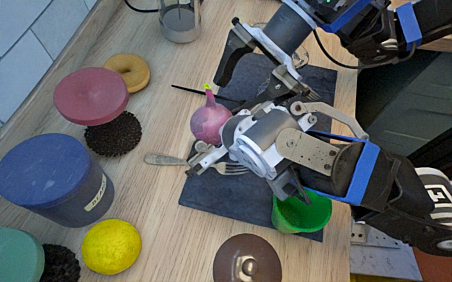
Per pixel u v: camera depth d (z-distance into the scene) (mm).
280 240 494
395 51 520
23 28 500
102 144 536
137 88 604
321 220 417
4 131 503
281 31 389
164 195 518
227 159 555
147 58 667
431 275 1367
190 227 494
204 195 518
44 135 413
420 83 906
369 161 281
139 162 545
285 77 398
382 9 445
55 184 382
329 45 724
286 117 278
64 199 384
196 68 663
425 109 992
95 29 667
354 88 664
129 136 563
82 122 434
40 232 478
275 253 366
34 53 528
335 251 492
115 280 451
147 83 634
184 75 651
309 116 285
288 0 385
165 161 545
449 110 976
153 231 488
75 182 384
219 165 543
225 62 456
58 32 571
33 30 519
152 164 544
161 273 459
